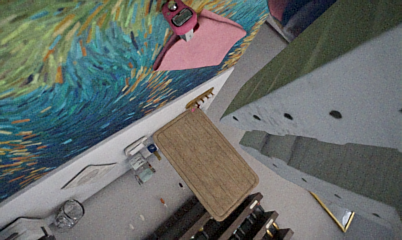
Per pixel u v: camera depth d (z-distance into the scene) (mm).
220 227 976
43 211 602
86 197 827
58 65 201
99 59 236
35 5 141
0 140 214
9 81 172
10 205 421
